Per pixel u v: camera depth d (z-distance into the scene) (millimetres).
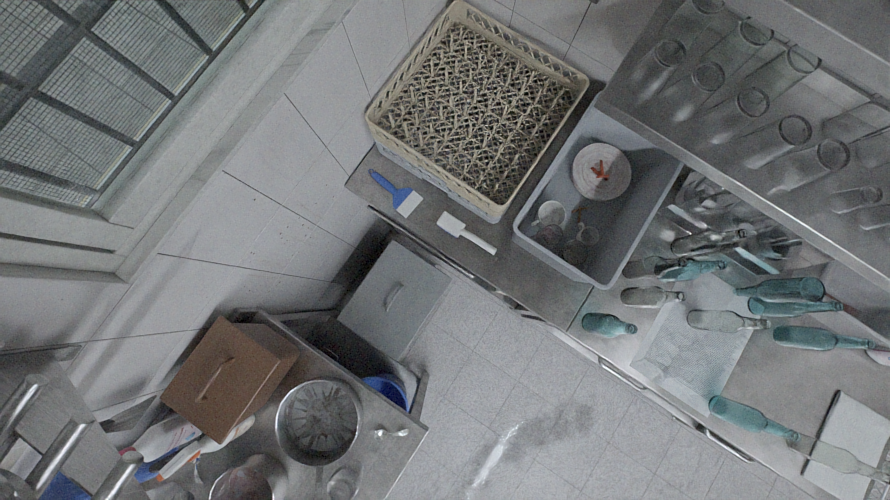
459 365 1930
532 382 1921
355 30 778
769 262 1056
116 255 618
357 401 1033
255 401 937
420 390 1496
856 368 1101
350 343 1727
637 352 1101
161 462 857
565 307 1119
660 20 730
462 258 1138
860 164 690
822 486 1042
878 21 397
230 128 676
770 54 705
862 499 1041
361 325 1435
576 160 1151
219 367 837
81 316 585
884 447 1067
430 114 1157
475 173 1130
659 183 1018
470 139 1067
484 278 1130
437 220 1155
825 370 1099
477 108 1148
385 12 833
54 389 517
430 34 1034
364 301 1449
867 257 663
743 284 1136
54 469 409
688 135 694
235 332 891
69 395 524
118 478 402
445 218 1107
